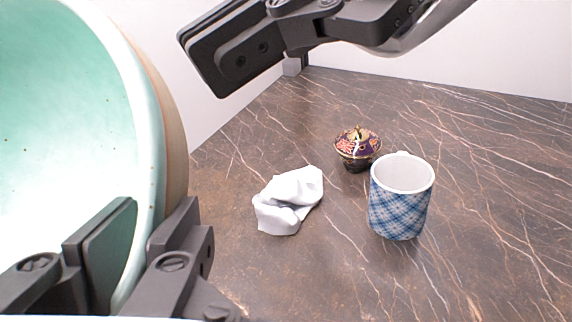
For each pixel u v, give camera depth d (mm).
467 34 745
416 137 690
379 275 472
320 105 820
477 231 509
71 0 120
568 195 540
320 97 848
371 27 137
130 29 542
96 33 118
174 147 129
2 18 158
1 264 181
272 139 737
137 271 118
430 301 438
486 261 471
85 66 178
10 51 173
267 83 910
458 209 543
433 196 569
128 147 192
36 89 188
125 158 194
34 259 105
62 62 179
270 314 447
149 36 574
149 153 113
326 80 911
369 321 427
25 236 192
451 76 813
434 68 822
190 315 88
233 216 583
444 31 764
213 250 138
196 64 160
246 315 450
